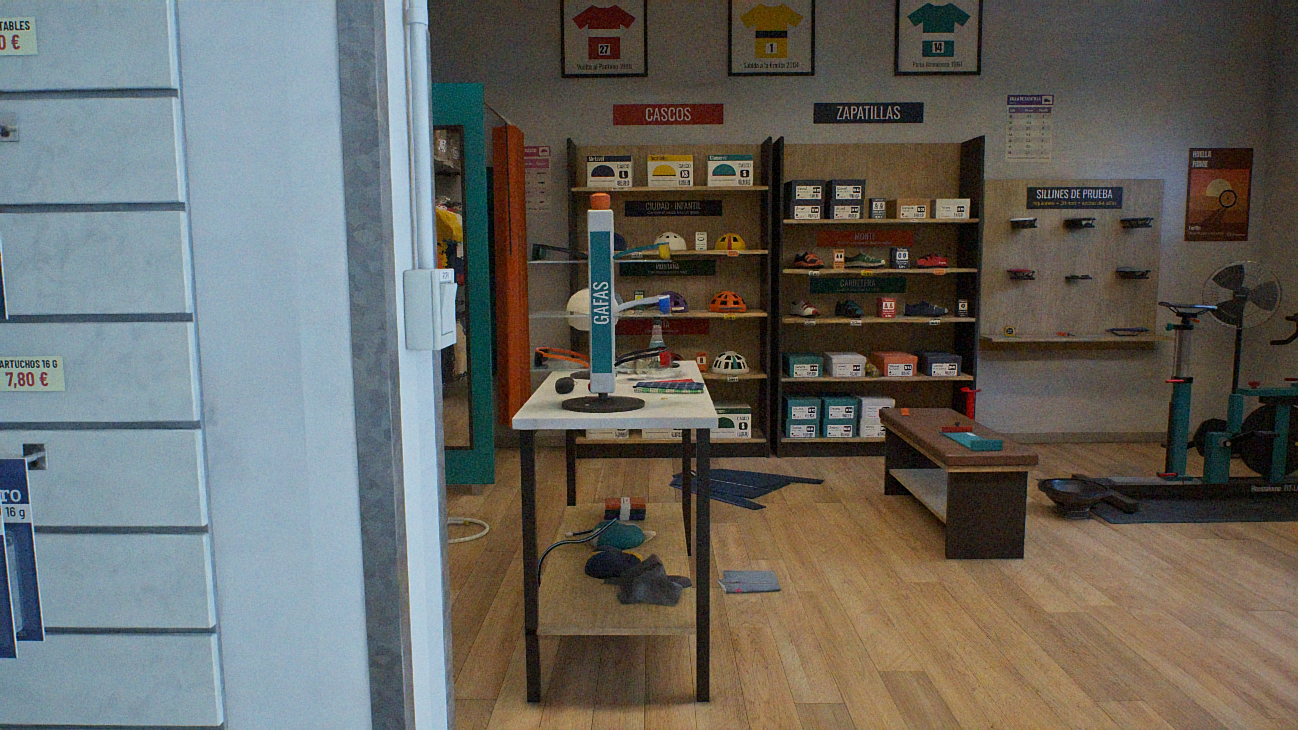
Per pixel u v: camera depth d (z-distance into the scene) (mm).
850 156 5681
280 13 792
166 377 815
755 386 5867
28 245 801
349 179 808
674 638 2943
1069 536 3956
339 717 874
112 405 818
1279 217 5565
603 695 2563
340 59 795
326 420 837
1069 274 5760
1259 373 5769
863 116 5659
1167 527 4066
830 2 5578
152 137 788
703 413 2460
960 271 5404
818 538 3968
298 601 860
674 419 2409
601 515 3585
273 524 850
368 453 839
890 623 3045
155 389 816
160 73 781
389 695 869
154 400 818
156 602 842
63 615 844
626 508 3504
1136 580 3413
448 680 1054
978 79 5631
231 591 859
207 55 797
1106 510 4337
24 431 823
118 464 825
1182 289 5788
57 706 855
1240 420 4472
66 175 793
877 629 2997
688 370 3380
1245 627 2968
